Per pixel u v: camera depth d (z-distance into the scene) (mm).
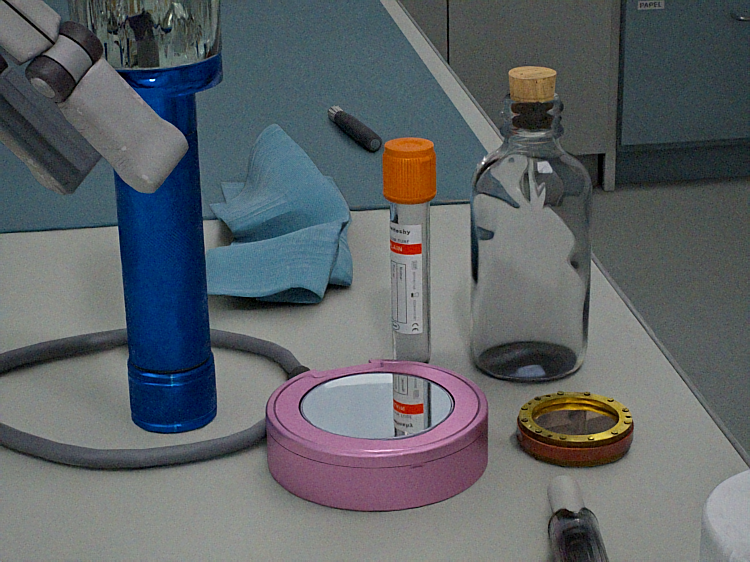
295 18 1065
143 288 487
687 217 2979
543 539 438
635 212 3013
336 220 654
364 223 685
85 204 711
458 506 456
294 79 912
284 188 663
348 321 585
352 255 649
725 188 3132
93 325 587
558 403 500
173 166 407
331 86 895
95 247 665
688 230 2913
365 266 637
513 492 463
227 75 924
